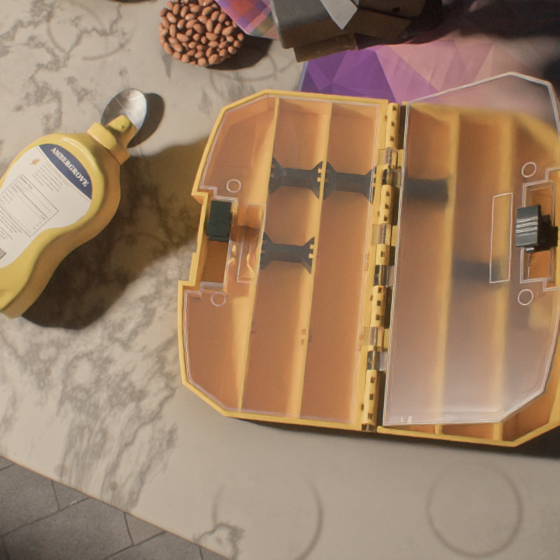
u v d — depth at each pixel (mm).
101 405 773
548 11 887
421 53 874
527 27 882
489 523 739
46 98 866
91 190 768
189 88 868
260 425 766
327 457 757
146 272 810
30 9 898
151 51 881
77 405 773
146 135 853
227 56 863
